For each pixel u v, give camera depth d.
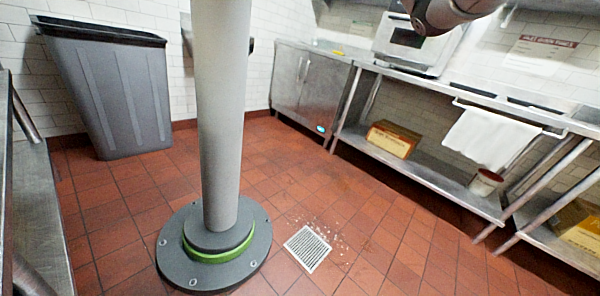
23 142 0.912
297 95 2.042
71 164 1.173
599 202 1.376
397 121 2.105
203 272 0.803
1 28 0.912
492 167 1.122
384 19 1.395
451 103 1.766
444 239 1.344
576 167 1.401
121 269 0.789
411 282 1.023
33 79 1.047
